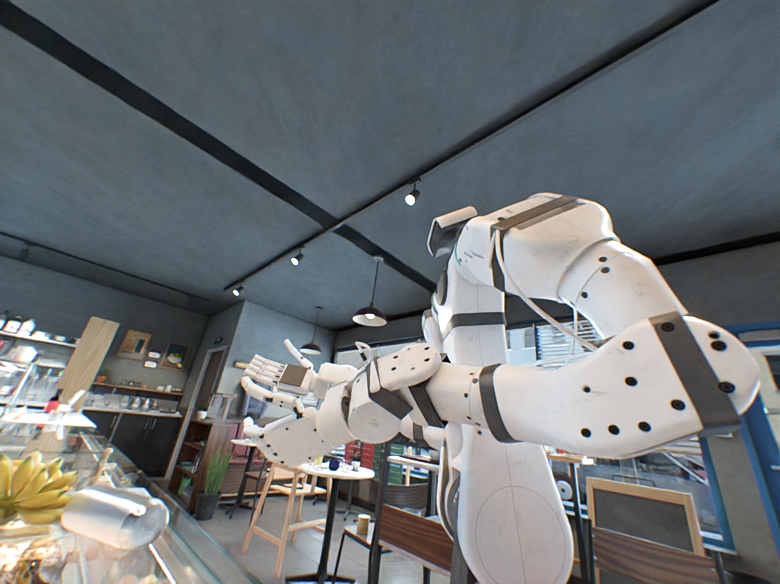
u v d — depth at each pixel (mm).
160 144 2186
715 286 2610
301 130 1957
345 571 2430
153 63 1668
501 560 413
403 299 4340
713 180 1985
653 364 255
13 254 4305
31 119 2104
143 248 3717
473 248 464
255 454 4614
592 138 1802
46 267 4634
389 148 2013
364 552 2829
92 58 1678
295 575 2284
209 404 4222
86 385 3503
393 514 1589
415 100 1703
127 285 5000
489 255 419
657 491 2122
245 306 5013
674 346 250
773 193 2031
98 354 3577
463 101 1680
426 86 1628
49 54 1684
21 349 2094
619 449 252
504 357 571
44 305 4576
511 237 377
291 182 2401
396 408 426
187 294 5016
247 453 4537
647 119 1669
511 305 3829
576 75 1507
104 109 1968
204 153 2220
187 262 3953
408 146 1984
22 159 2484
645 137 1764
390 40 1452
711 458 2371
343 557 2676
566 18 1312
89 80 1798
